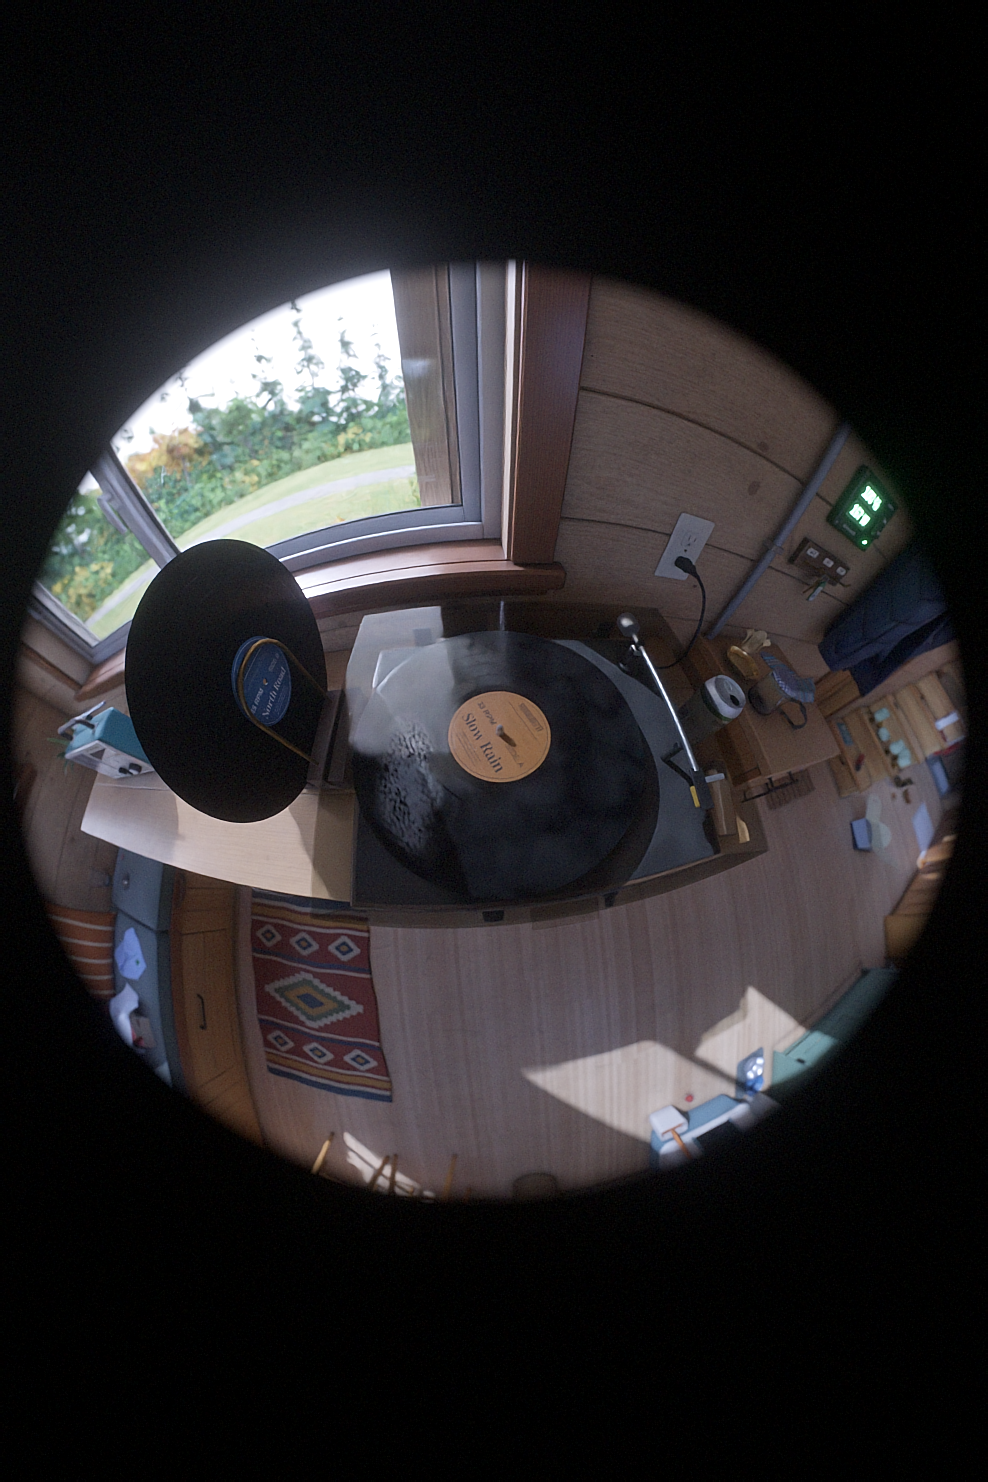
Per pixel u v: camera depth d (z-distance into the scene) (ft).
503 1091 1.669
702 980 2.226
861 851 2.564
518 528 0.926
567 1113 1.406
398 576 1.058
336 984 2.357
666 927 2.702
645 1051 1.812
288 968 2.371
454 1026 2.191
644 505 0.831
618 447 0.623
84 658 0.956
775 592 1.122
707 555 1.005
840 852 2.696
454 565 1.088
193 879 2.047
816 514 0.580
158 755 0.332
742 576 1.076
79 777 1.295
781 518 0.689
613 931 2.758
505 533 1.041
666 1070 1.577
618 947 2.645
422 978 2.512
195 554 0.360
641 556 1.073
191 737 0.430
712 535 0.896
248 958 2.339
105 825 0.844
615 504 0.847
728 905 2.714
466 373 0.542
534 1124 1.336
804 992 1.612
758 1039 1.450
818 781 3.511
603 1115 1.316
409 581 1.054
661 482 0.721
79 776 1.297
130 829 0.875
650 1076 1.572
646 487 0.755
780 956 2.102
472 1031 2.158
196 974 1.505
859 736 3.110
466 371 0.533
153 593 0.278
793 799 3.354
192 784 0.423
